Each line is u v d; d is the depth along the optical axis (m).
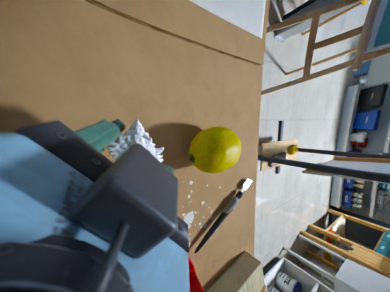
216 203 0.335
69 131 0.080
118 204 0.051
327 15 1.492
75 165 0.069
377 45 1.114
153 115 0.233
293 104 2.168
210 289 0.346
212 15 0.273
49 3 0.165
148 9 0.214
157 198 0.060
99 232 0.055
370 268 2.273
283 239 2.476
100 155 0.085
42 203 0.051
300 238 2.857
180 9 0.239
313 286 2.079
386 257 2.428
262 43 0.358
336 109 3.110
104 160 0.085
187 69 0.257
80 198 0.052
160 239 0.058
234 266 0.382
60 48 0.170
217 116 0.307
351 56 3.083
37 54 0.162
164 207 0.059
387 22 1.091
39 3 0.161
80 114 0.184
